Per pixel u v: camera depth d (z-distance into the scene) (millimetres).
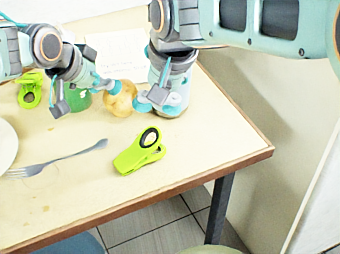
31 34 656
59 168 816
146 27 1142
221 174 839
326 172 1077
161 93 554
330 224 1340
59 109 719
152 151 799
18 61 636
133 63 1029
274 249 1367
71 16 1146
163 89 554
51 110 726
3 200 764
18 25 670
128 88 874
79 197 772
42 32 666
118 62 1030
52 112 727
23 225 731
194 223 1610
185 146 862
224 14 425
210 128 897
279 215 1275
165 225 1604
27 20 1097
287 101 1071
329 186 1129
